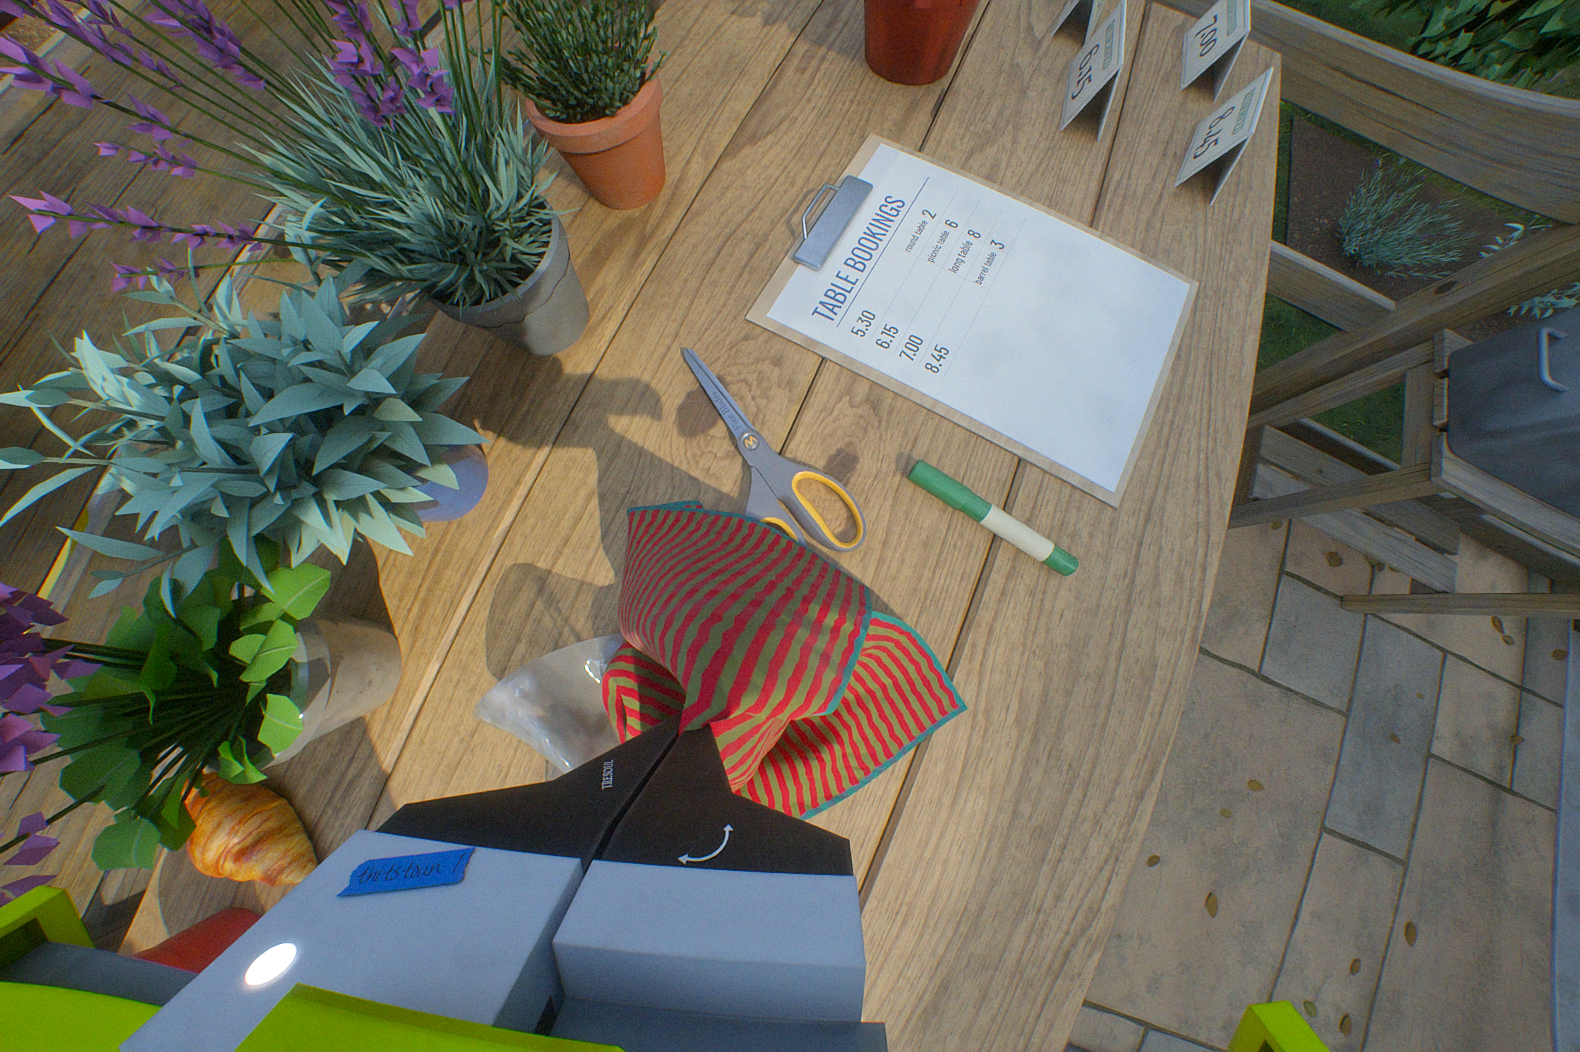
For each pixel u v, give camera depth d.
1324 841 0.921
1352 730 0.965
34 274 0.202
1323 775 0.950
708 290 0.348
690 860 0.060
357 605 0.312
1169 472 0.306
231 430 0.163
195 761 0.196
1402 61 0.423
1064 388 0.316
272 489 0.167
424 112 0.187
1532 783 0.909
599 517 0.316
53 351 0.219
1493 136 0.435
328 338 0.173
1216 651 1.021
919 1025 0.248
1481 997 0.829
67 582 0.261
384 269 0.203
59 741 0.167
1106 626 0.288
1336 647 1.006
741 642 0.143
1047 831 0.266
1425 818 0.911
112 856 0.170
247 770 0.204
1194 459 0.307
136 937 0.270
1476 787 0.917
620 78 0.290
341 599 0.313
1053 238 0.341
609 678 0.247
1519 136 0.426
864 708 0.284
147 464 0.133
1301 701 0.987
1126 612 0.289
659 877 0.055
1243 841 0.935
